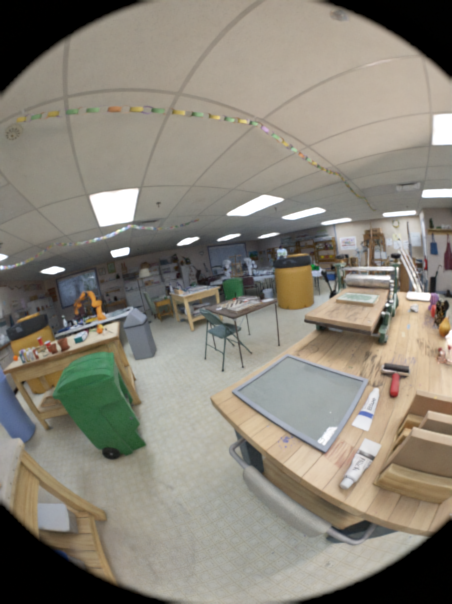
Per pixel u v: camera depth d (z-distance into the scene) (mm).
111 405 905
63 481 385
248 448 532
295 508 179
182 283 7421
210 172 1547
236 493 645
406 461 101
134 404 1554
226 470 835
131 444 963
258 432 369
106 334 1498
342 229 5814
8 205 471
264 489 253
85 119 369
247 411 451
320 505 350
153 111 440
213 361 2398
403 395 300
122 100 378
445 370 263
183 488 681
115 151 780
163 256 7177
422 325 564
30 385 1316
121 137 669
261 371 639
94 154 698
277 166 1548
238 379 1916
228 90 504
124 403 967
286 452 291
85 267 5214
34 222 989
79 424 706
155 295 6783
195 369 2246
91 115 368
